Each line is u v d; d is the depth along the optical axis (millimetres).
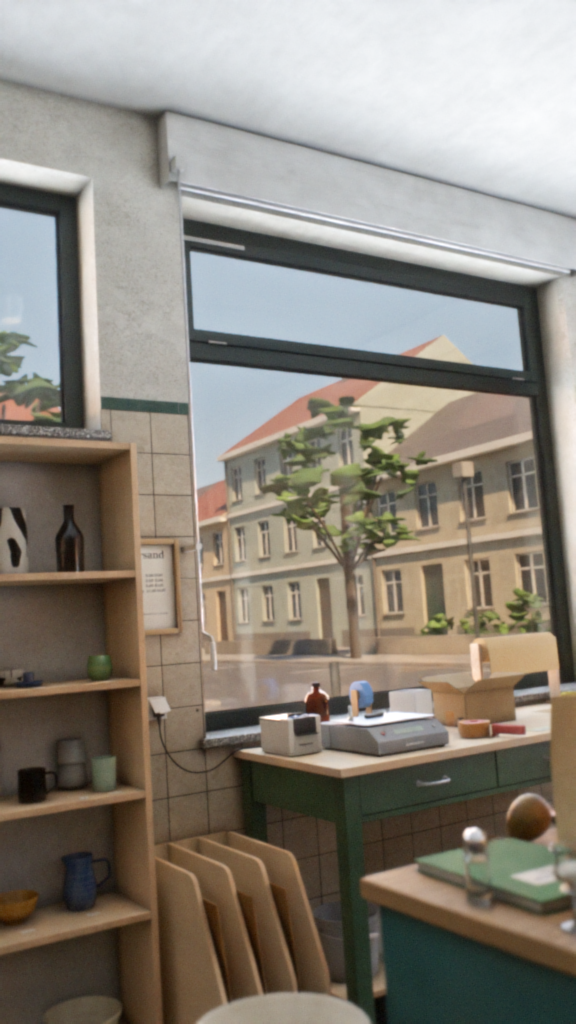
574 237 4609
